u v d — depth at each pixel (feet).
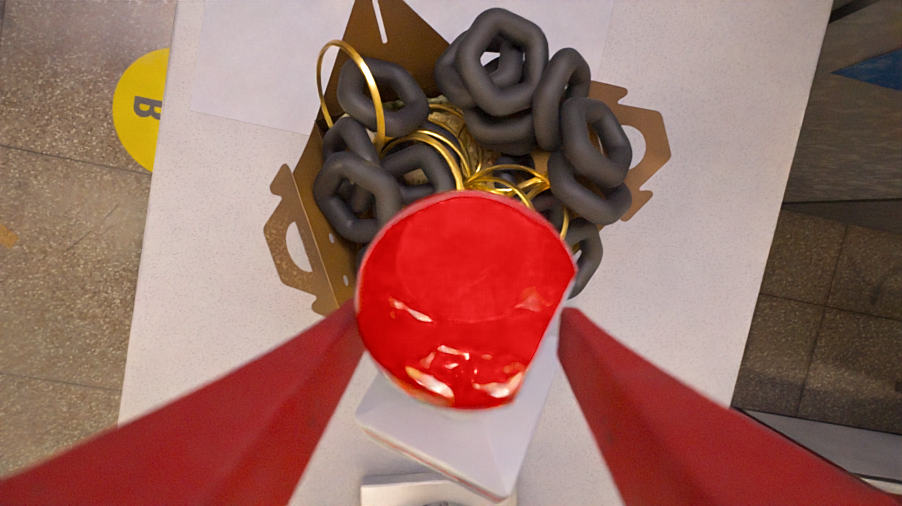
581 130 0.815
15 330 4.093
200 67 1.119
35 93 3.913
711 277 1.289
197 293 1.173
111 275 4.115
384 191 0.794
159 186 1.139
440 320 0.219
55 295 4.092
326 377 0.226
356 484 1.261
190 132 1.133
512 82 0.854
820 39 1.246
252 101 1.137
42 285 4.074
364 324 0.246
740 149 1.258
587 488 1.322
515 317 0.220
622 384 0.198
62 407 4.195
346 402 1.236
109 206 4.055
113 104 3.972
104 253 4.091
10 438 4.184
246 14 1.116
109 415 4.238
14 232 4.010
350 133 0.844
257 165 1.154
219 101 1.130
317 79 0.928
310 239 0.827
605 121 0.897
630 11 1.195
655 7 1.199
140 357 1.177
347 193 0.913
